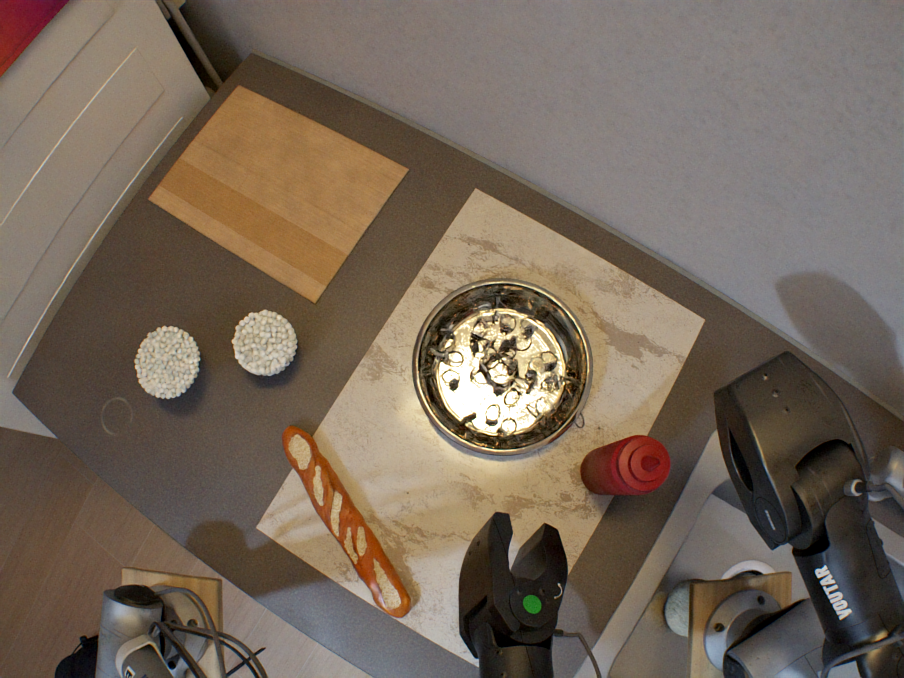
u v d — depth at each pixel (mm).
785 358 410
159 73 732
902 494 621
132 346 740
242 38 829
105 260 768
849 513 361
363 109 816
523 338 737
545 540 575
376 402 722
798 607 549
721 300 751
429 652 656
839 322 638
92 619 1484
